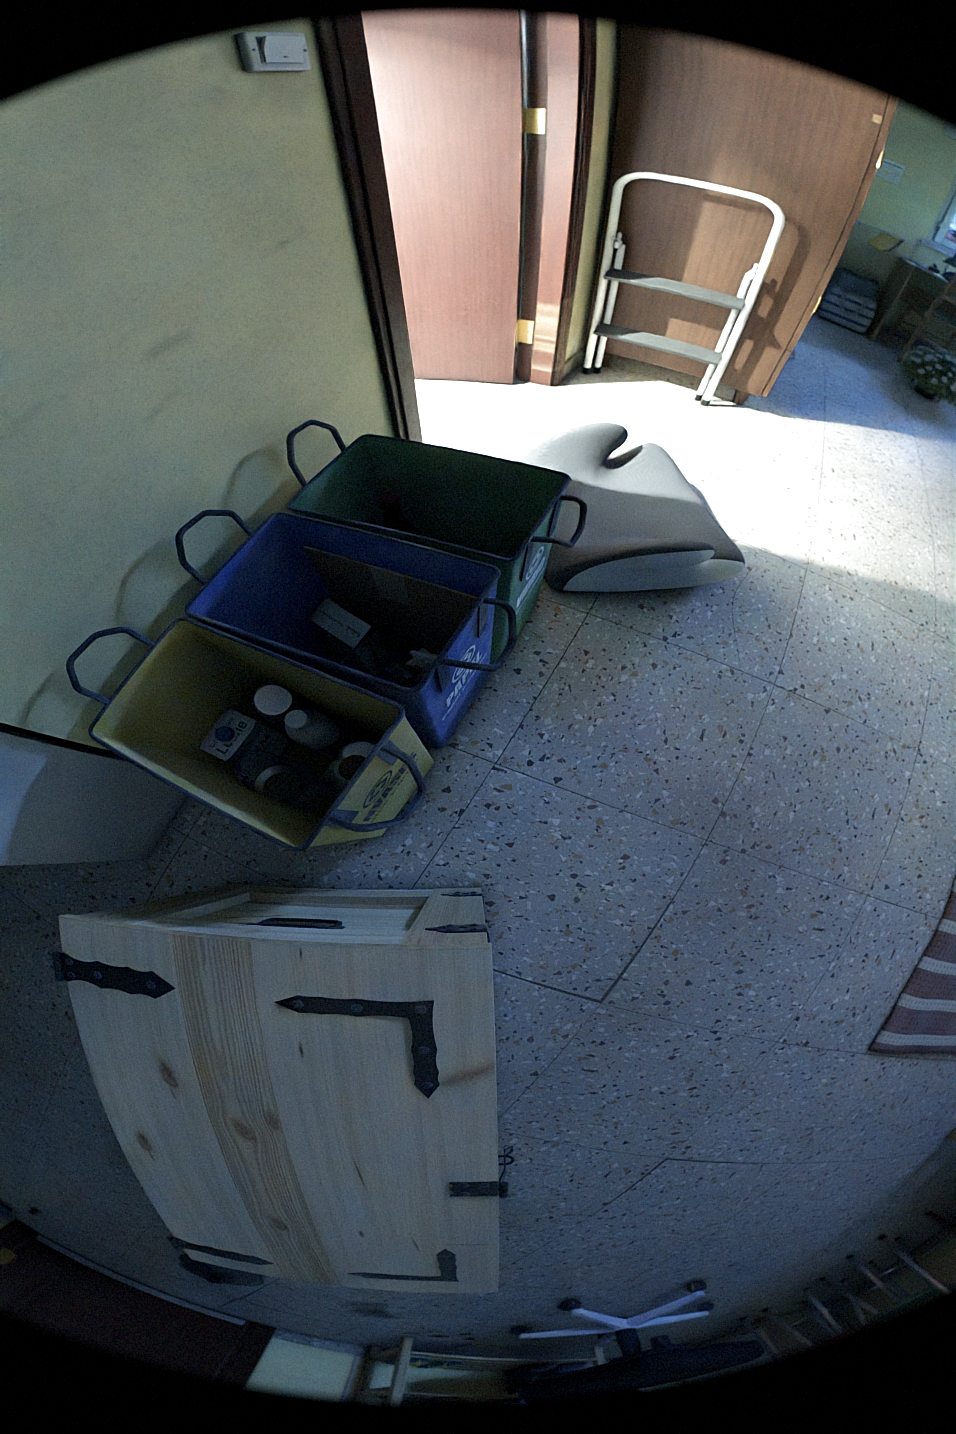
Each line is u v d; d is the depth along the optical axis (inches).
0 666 14.98
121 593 19.03
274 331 15.51
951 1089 20.38
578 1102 25.46
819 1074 24.21
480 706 35.67
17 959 29.58
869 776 32.58
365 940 16.93
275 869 32.36
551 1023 28.05
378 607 30.05
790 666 35.83
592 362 50.67
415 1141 12.39
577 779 33.72
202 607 21.80
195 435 16.86
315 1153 12.09
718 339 37.82
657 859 31.65
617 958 29.48
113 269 7.65
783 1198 17.97
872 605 37.53
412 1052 13.88
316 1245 9.30
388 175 18.28
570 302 35.07
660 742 34.32
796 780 32.89
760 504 41.49
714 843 31.81
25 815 19.85
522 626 37.04
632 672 36.10
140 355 11.68
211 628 20.39
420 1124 12.73
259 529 22.19
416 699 20.70
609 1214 19.91
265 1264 8.09
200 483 19.09
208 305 11.88
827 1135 21.11
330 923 22.00
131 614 20.29
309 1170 11.67
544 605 38.15
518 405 46.78
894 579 38.47
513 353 43.03
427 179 18.83
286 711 27.37
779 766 33.31
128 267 7.97
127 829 28.86
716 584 38.43
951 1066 21.73
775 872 30.77
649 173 16.25
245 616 25.32
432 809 33.45
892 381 53.66
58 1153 21.24
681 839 32.01
